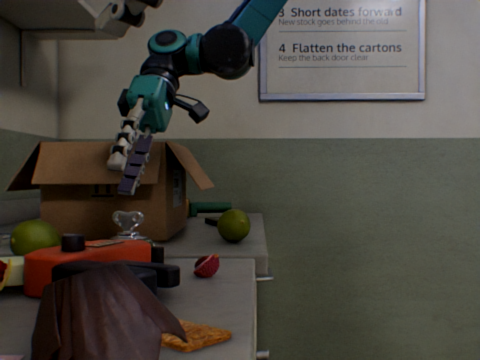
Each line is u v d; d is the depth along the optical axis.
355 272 1.910
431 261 1.902
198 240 1.101
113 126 1.924
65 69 1.925
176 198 1.221
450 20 1.888
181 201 1.302
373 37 1.884
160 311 0.346
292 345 1.920
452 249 1.900
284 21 1.891
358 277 1.910
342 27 1.886
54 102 1.886
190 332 0.442
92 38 1.717
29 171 1.135
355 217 1.906
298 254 1.914
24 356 0.398
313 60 1.891
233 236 1.046
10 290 0.626
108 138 1.925
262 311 1.920
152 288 0.528
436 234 1.900
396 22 1.881
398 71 1.884
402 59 1.883
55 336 0.315
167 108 0.909
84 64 1.923
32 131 1.701
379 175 1.902
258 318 1.921
